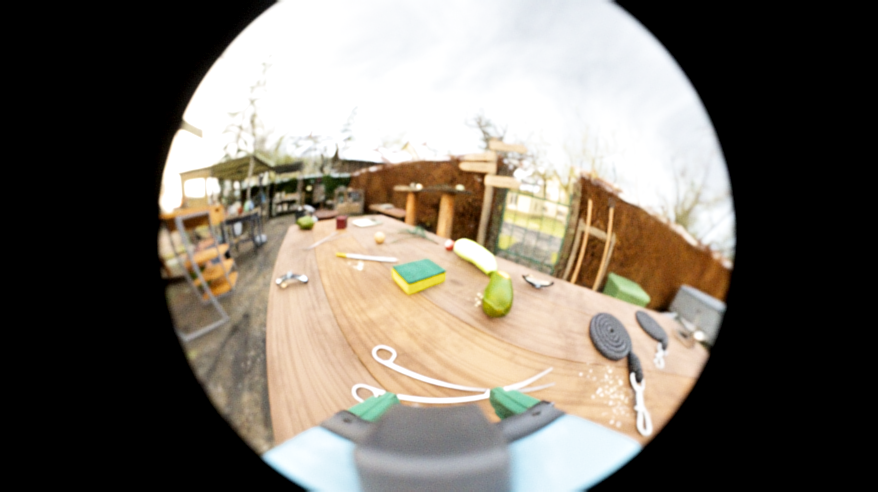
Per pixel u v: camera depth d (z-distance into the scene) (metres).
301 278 0.191
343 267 0.313
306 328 0.109
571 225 1.477
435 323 0.218
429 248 0.543
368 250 0.440
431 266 0.343
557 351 0.134
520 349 0.162
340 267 0.309
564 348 0.134
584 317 0.195
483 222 2.086
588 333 0.140
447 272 0.394
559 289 0.337
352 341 0.138
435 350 0.164
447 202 2.032
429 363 0.140
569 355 0.113
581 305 0.243
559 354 0.126
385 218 0.934
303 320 0.118
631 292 0.403
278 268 0.180
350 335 0.147
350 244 0.454
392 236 0.609
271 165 1.582
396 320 0.208
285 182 3.101
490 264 0.389
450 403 0.078
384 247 0.486
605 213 1.083
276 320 0.070
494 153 1.781
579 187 1.300
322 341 0.108
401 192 3.696
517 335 0.194
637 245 0.612
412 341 0.173
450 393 0.094
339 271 0.292
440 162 2.795
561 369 0.092
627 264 0.831
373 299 0.242
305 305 0.150
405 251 0.484
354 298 0.227
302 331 0.098
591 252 1.348
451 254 0.518
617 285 0.640
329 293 0.211
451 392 0.096
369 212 4.987
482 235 2.122
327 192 5.420
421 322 0.215
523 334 0.194
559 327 0.192
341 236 0.500
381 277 0.318
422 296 0.287
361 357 0.118
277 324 0.066
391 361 0.127
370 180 4.736
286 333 0.068
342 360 0.098
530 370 0.115
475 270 0.425
